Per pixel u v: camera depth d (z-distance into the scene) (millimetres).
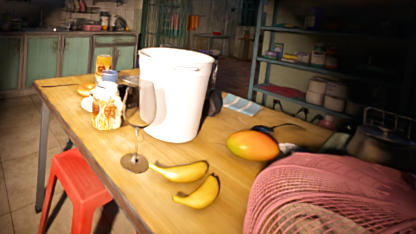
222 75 3874
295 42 2015
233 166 541
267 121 791
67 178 815
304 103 1686
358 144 551
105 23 3359
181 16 3184
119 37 3080
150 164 494
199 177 482
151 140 632
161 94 612
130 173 498
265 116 831
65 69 2704
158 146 605
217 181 489
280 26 1918
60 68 2663
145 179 483
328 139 692
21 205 1131
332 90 1698
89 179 816
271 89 1941
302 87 1963
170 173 476
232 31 5699
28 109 2182
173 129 613
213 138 660
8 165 1407
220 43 5460
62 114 756
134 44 3238
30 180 1296
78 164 892
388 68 1395
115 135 647
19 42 2389
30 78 2490
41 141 1065
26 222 1044
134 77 1224
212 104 796
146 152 576
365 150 534
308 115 1922
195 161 552
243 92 3047
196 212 409
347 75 1497
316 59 1710
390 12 1558
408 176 335
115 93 669
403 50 1506
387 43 1566
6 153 1519
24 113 2096
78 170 859
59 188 1250
